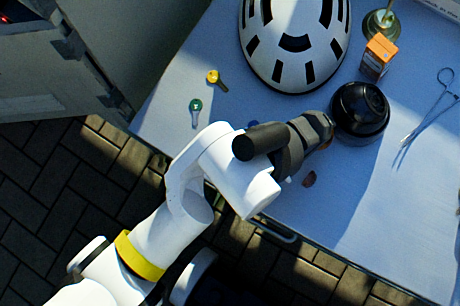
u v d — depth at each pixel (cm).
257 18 102.5
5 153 170.1
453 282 97.9
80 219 166.7
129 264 72.3
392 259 98.2
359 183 103.1
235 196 71.7
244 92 106.8
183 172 74.0
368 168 104.5
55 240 162.1
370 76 110.0
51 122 177.7
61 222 164.9
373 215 101.1
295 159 83.0
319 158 103.9
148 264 73.0
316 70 103.6
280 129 78.0
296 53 101.3
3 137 172.4
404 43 116.1
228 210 177.2
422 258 99.0
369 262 97.4
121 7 93.7
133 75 111.0
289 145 82.3
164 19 113.6
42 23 78.0
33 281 154.8
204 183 152.8
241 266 170.2
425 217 102.3
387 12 109.9
